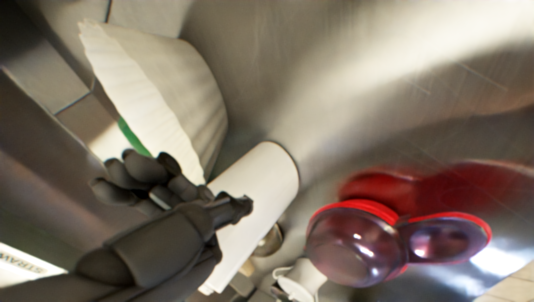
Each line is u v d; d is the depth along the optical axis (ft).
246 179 0.581
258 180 0.594
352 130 0.473
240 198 0.329
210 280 0.560
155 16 0.555
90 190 1.502
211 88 0.584
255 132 0.666
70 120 1.221
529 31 0.251
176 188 0.297
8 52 0.988
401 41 0.321
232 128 0.719
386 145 0.454
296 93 0.485
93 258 0.167
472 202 0.438
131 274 0.184
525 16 0.245
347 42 0.360
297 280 1.122
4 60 0.989
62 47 1.016
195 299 2.760
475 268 0.562
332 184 0.639
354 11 0.326
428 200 0.493
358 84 0.398
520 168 0.351
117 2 0.596
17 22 0.972
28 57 1.032
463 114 0.342
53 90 1.130
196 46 0.550
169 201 0.332
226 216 0.294
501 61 0.280
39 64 1.063
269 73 0.487
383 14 0.310
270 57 0.457
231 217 0.305
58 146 1.299
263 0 0.386
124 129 1.260
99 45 0.510
